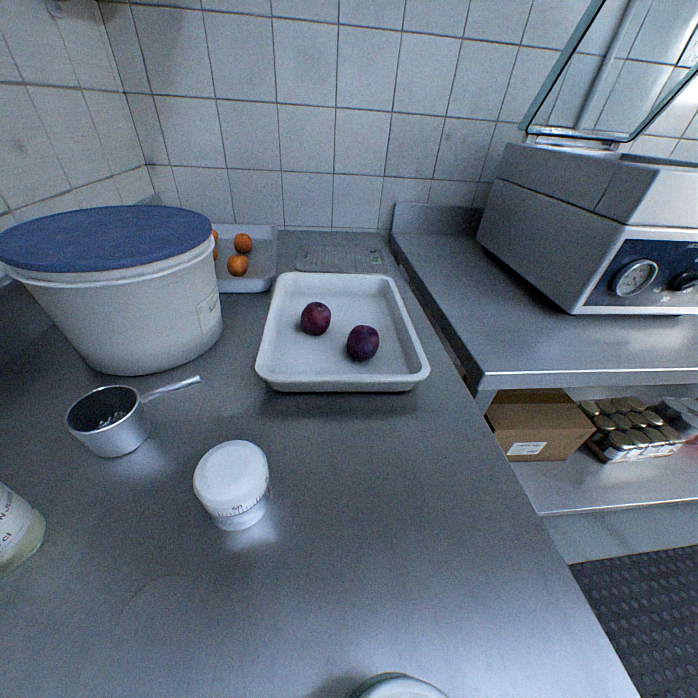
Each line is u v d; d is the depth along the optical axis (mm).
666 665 826
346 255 755
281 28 679
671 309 598
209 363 440
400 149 853
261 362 389
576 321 603
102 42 642
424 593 242
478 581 251
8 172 439
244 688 196
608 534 1099
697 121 873
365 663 209
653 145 904
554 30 722
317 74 735
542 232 647
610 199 498
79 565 242
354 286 622
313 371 435
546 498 989
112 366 395
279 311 516
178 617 221
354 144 835
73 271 297
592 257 532
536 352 512
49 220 392
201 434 346
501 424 969
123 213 433
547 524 1116
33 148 479
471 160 887
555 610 238
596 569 1004
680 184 441
